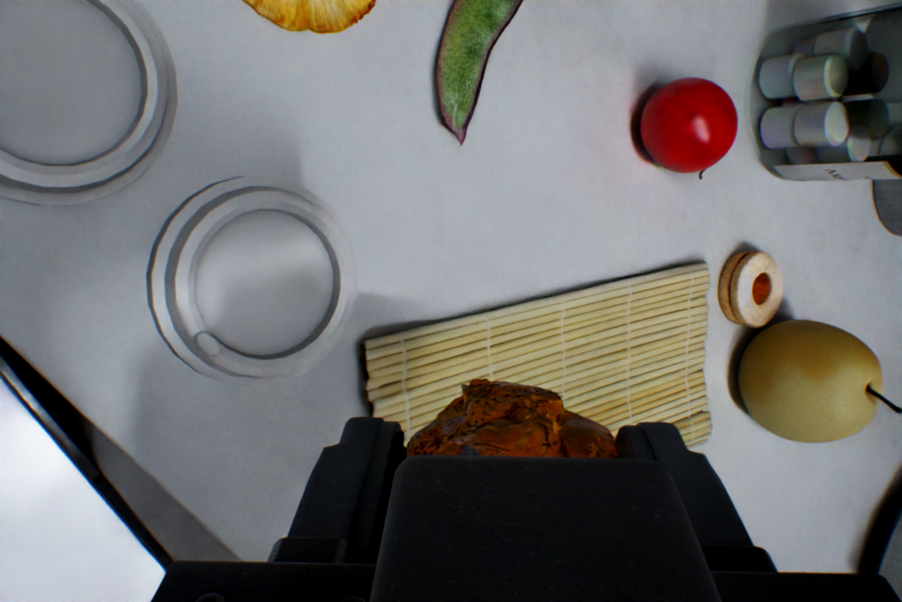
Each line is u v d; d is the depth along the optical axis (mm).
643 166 460
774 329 510
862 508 653
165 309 299
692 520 124
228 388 326
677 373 484
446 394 378
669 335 475
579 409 437
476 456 90
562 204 426
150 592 416
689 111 415
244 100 319
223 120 315
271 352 323
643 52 451
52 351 286
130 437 305
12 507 374
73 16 269
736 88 503
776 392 488
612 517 79
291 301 326
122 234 296
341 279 332
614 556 73
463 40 369
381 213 360
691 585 70
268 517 342
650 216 468
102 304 295
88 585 397
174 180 306
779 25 524
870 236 619
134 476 1205
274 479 342
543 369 417
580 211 434
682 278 472
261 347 320
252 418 333
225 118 315
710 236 502
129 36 278
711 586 71
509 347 402
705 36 481
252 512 337
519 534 76
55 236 283
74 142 273
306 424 348
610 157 443
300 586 101
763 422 507
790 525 590
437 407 376
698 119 414
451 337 378
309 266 329
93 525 396
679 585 70
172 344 303
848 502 638
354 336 358
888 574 628
